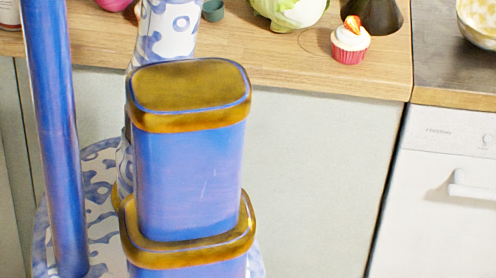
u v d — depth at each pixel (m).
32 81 1.102
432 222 1.791
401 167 1.696
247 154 1.745
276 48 1.587
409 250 1.855
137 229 1.169
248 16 1.649
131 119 1.030
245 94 1.037
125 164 1.393
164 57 1.210
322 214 1.840
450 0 1.724
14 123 1.754
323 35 1.622
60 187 1.219
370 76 1.549
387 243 1.847
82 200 1.265
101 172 1.521
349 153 1.716
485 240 1.811
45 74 1.084
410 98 1.568
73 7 1.636
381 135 1.676
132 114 1.021
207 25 1.622
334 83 1.554
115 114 1.708
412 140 1.642
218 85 1.043
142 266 1.159
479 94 1.538
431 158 1.673
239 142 1.075
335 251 1.915
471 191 1.641
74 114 1.155
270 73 1.553
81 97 1.687
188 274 1.188
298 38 1.612
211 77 1.052
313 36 1.618
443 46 1.621
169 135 1.030
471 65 1.587
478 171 1.683
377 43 1.615
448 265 1.875
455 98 1.549
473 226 1.787
